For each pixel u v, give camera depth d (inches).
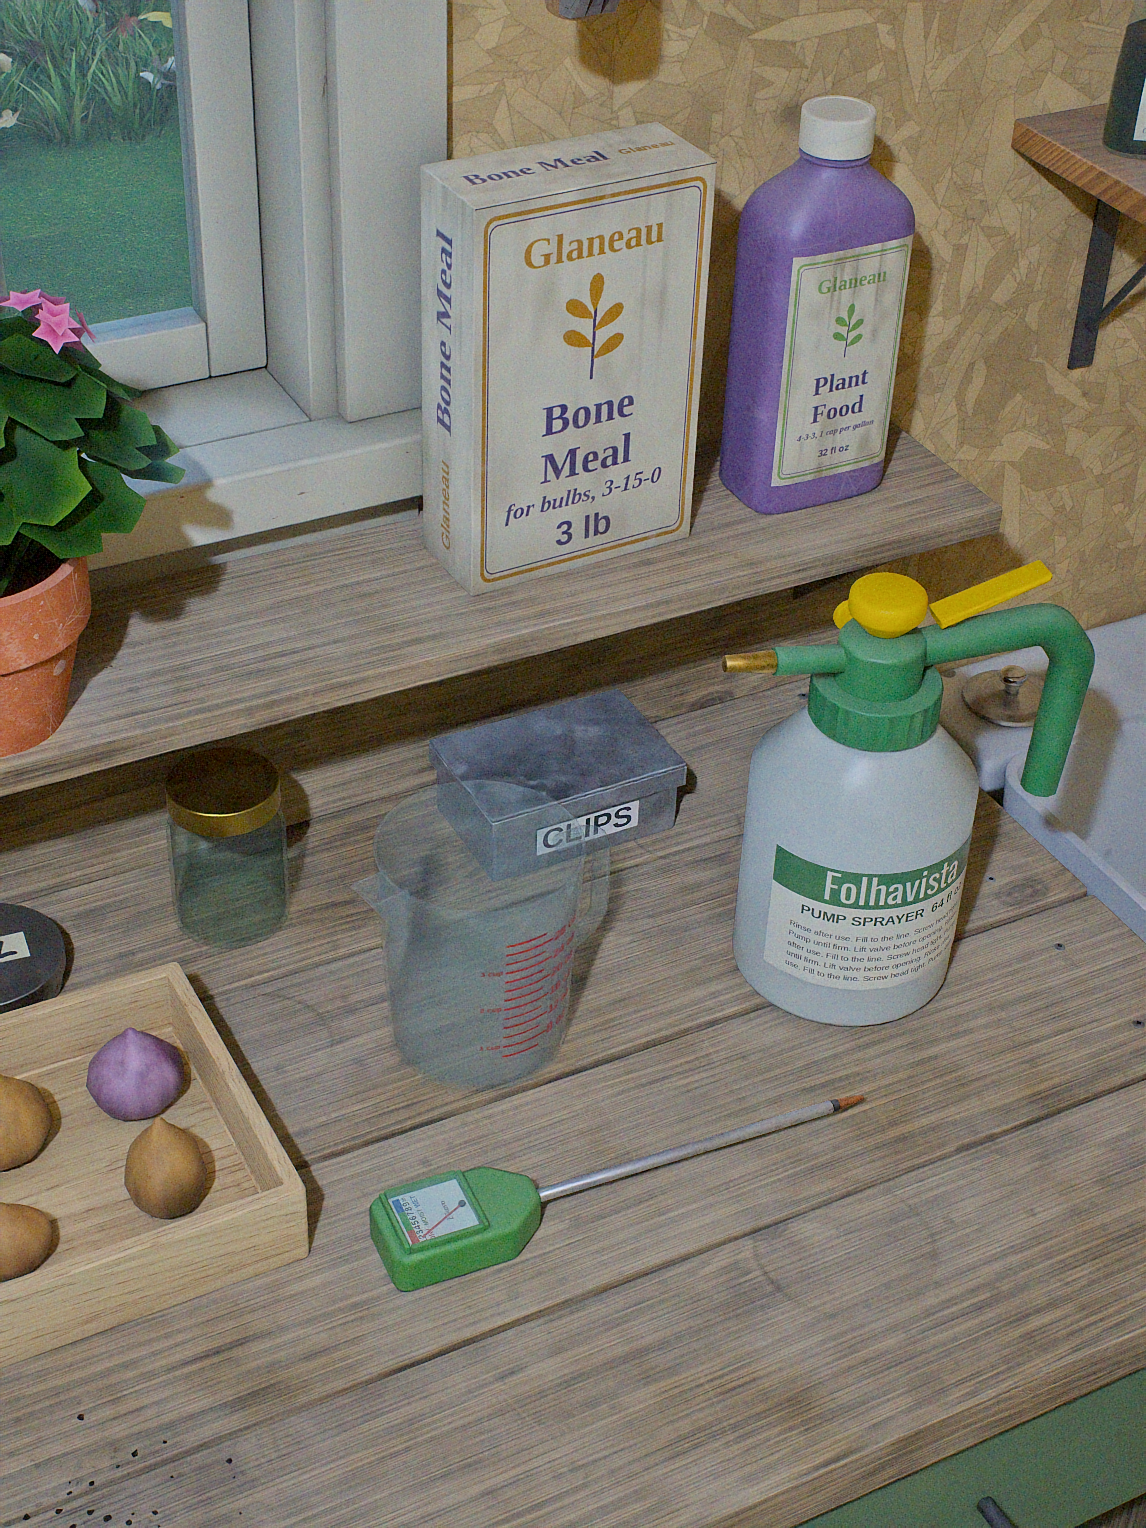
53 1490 41.33
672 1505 41.48
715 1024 52.04
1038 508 64.75
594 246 47.59
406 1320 44.69
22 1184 46.69
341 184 48.03
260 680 48.25
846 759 48.47
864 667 47.60
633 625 51.48
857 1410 43.30
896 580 47.67
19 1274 44.33
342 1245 46.16
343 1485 41.59
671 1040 51.60
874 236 50.96
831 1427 42.97
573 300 48.05
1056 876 56.33
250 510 50.05
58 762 46.08
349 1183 47.51
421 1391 43.32
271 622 50.04
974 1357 44.39
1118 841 66.79
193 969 52.62
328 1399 43.42
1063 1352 44.56
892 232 51.15
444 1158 48.16
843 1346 44.50
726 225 54.09
